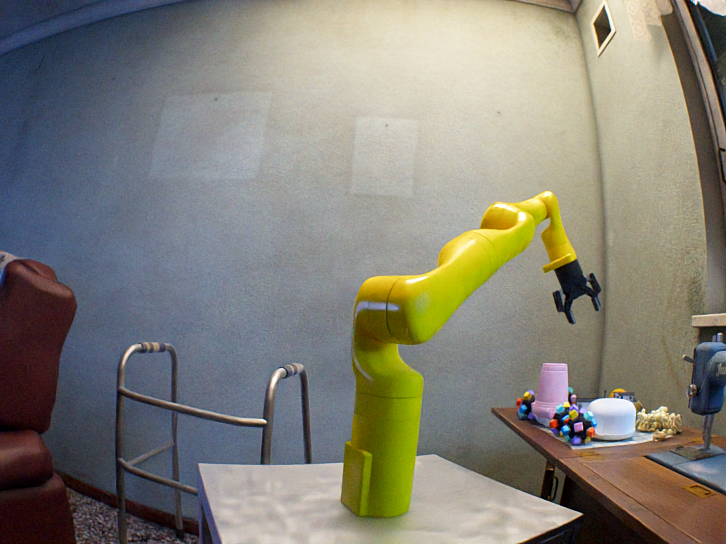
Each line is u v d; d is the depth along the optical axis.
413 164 1.615
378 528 0.470
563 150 1.589
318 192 1.622
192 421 1.523
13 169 1.771
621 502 0.432
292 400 1.515
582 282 1.080
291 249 1.596
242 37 1.760
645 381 1.112
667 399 0.968
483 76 1.656
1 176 1.775
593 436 0.769
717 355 0.532
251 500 0.515
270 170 1.648
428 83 1.664
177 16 1.819
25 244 1.693
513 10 1.703
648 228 1.187
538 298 1.513
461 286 0.617
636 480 0.502
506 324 1.508
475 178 1.593
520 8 1.703
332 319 1.550
